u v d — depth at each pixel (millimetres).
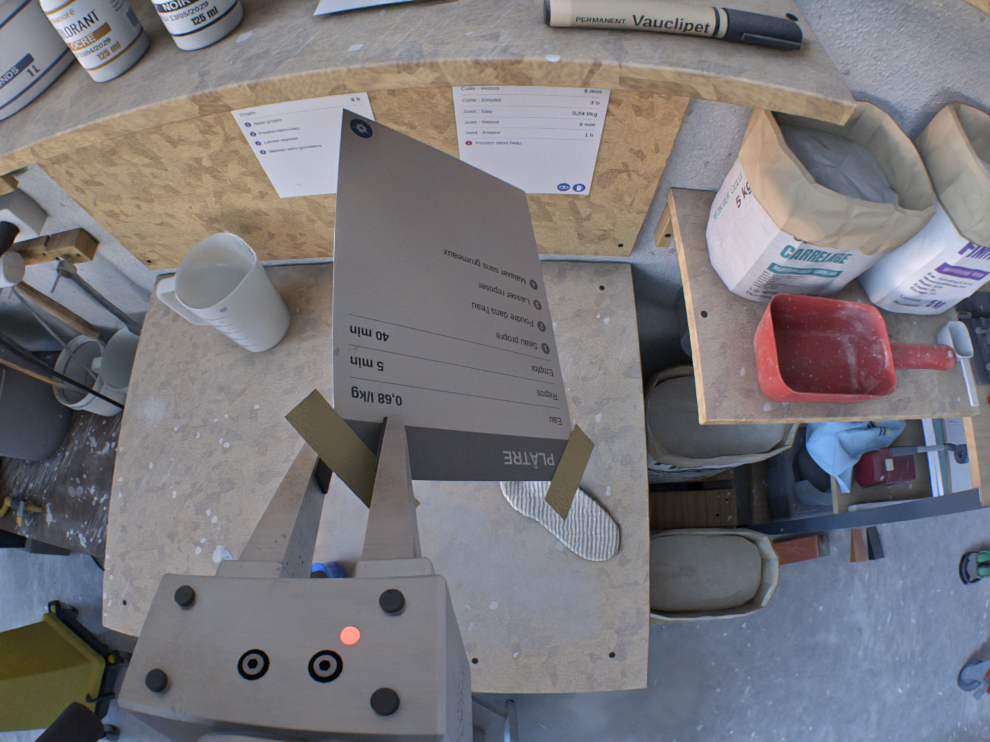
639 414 657
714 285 516
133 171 496
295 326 716
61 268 605
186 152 480
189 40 213
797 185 335
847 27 305
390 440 194
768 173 361
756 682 1192
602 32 208
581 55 202
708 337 497
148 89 215
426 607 109
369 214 247
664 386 971
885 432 878
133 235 626
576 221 625
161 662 94
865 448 891
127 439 668
